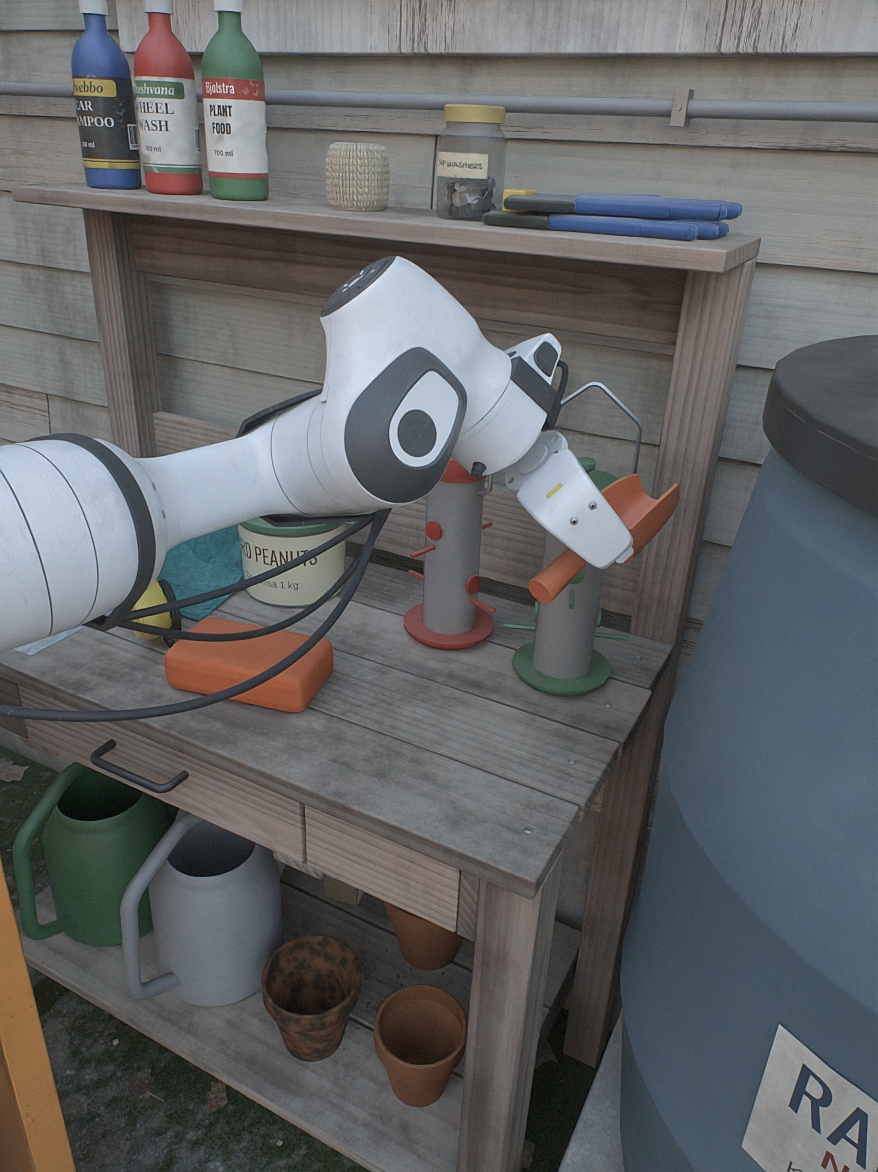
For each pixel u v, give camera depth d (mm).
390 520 1308
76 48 1142
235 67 1051
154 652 1063
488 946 848
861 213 944
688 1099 735
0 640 470
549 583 740
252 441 678
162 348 1479
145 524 500
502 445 685
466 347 647
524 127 1068
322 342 1329
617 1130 1015
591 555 687
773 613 598
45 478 468
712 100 938
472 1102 957
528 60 1043
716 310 949
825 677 551
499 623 1158
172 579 1206
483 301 1107
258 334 1380
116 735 1024
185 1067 1485
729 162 987
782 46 900
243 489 665
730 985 655
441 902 871
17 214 1526
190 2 1190
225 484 654
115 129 1176
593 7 966
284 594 1159
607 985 1418
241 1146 1375
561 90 1036
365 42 1099
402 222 958
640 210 900
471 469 701
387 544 1328
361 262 1167
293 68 1185
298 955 1283
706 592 1191
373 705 982
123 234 1318
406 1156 1135
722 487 1129
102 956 1387
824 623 551
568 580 753
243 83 1060
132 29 1248
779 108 908
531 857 784
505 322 1107
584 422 1177
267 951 1317
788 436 581
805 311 1006
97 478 484
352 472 604
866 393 579
